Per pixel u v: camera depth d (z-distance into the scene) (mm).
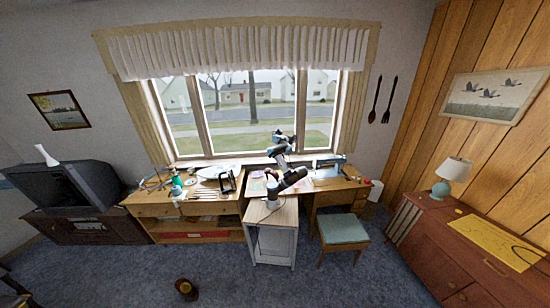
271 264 1277
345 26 1011
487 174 835
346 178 1348
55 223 1153
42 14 858
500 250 623
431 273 872
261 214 999
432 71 1127
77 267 1186
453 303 738
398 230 1172
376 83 1305
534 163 644
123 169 1525
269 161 1548
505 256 595
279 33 998
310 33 1016
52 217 1100
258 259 1199
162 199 1087
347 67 1140
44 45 942
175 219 1361
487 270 605
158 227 1293
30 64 985
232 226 1321
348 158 1685
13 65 973
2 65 963
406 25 1086
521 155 687
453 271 746
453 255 754
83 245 1396
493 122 786
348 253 1329
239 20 956
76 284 1060
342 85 1364
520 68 657
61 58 995
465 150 950
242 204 1296
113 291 1035
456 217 845
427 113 1211
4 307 611
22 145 1286
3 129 1192
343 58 1090
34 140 1275
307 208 1477
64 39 942
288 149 912
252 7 982
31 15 852
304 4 994
